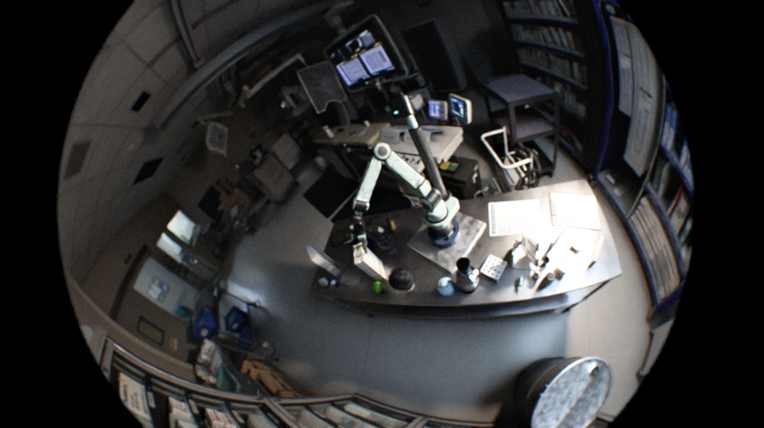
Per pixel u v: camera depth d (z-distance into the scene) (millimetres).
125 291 957
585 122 1021
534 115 1457
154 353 616
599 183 1080
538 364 680
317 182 4325
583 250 538
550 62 1155
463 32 2963
